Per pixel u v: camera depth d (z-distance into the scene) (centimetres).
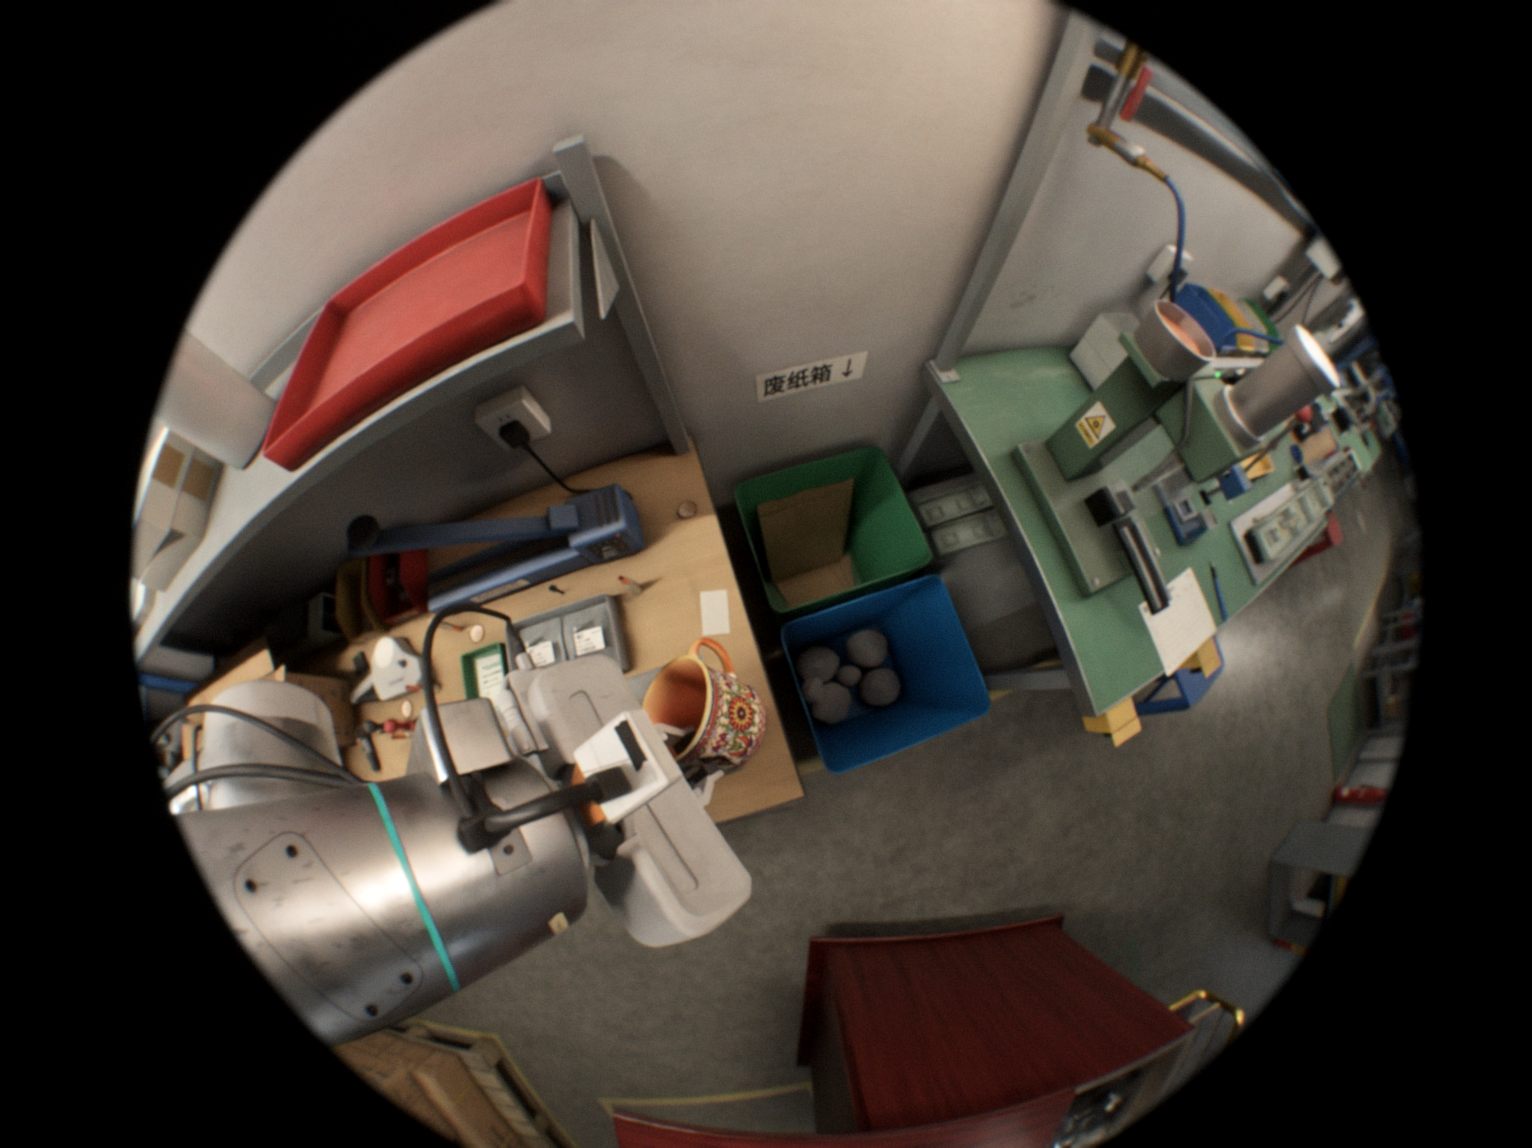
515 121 18.3
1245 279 50.5
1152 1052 29.1
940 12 14.1
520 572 59.8
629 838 18.8
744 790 56.6
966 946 91.0
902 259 47.7
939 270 50.7
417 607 61.3
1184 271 45.8
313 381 21.4
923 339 65.9
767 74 21.1
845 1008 68.7
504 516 69.5
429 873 9.1
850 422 86.7
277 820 6.2
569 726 21.3
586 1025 96.3
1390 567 138.6
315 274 19.2
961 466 131.6
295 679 46.3
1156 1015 38.9
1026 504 63.2
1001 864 114.1
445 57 9.2
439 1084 54.8
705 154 28.4
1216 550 60.7
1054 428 67.8
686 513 68.6
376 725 54.0
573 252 24.4
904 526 95.8
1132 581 59.2
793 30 16.8
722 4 13.3
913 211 40.0
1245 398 26.5
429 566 67.1
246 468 20.5
